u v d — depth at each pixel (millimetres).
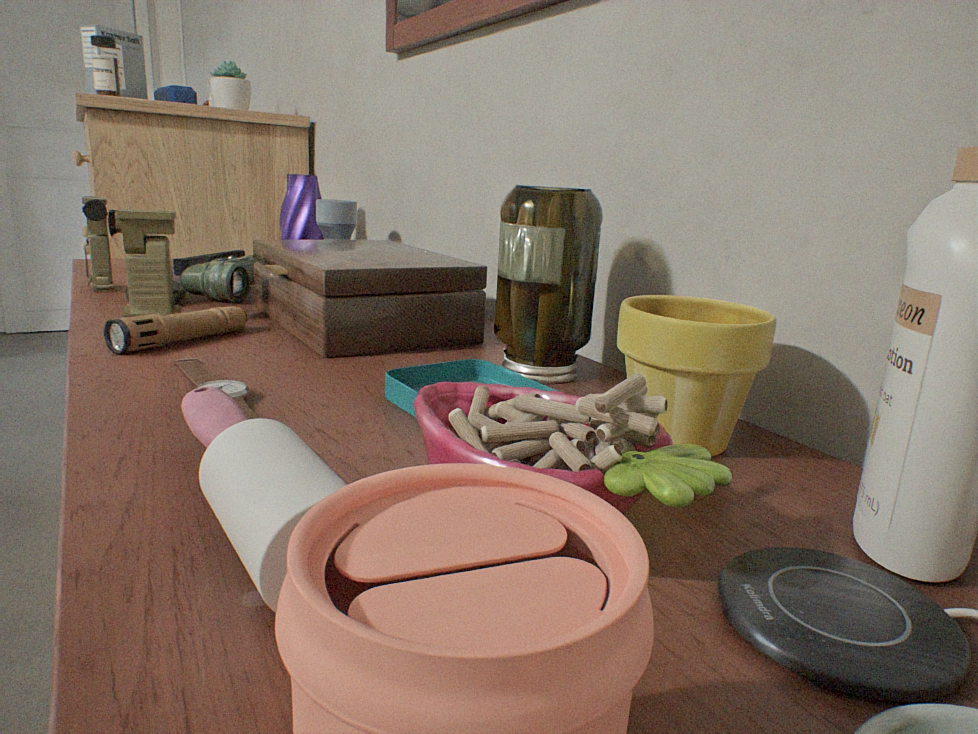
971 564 341
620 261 668
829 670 245
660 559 328
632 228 649
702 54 560
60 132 3677
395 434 463
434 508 188
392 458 424
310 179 1180
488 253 887
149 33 3743
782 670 257
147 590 282
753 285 536
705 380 426
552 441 322
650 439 320
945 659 254
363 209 1272
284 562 254
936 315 295
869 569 311
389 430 470
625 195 653
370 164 1221
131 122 1308
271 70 1760
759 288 532
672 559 328
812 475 437
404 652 122
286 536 252
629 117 640
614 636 135
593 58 676
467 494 197
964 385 292
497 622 143
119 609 269
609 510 178
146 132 1325
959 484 302
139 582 287
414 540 172
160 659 244
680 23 577
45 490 2087
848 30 454
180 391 524
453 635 138
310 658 134
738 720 231
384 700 124
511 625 143
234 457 304
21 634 1465
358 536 172
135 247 707
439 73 961
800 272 500
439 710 123
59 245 3803
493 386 397
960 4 397
